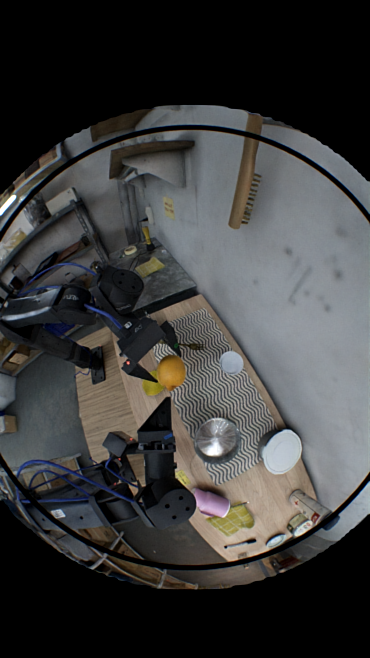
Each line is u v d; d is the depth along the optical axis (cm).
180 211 38.4
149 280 66.7
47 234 66.2
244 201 13.1
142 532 59.6
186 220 38.9
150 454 19.2
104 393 48.5
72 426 110.4
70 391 127.5
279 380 34.6
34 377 135.0
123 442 19.1
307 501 16.9
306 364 23.2
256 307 32.0
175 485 13.3
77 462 86.0
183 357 48.0
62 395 125.2
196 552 44.4
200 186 22.2
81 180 42.4
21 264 66.0
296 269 16.9
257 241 20.9
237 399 41.2
